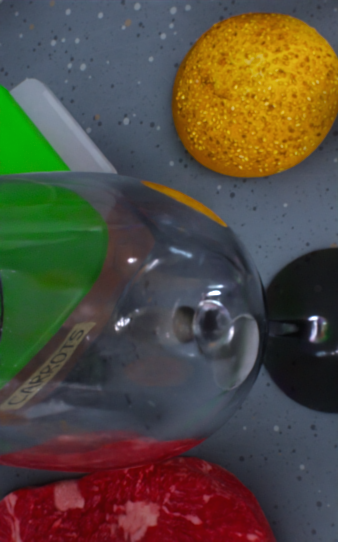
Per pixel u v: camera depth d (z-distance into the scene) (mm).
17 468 472
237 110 379
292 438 395
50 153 379
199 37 434
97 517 423
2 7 501
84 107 467
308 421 391
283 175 406
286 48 375
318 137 384
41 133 389
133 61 453
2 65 498
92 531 424
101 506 422
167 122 440
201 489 395
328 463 385
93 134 462
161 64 444
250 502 390
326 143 396
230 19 396
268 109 375
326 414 387
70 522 431
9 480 474
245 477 405
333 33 398
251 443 405
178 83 404
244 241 414
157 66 445
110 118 458
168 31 443
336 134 394
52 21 482
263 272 408
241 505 386
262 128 378
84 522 427
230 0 427
